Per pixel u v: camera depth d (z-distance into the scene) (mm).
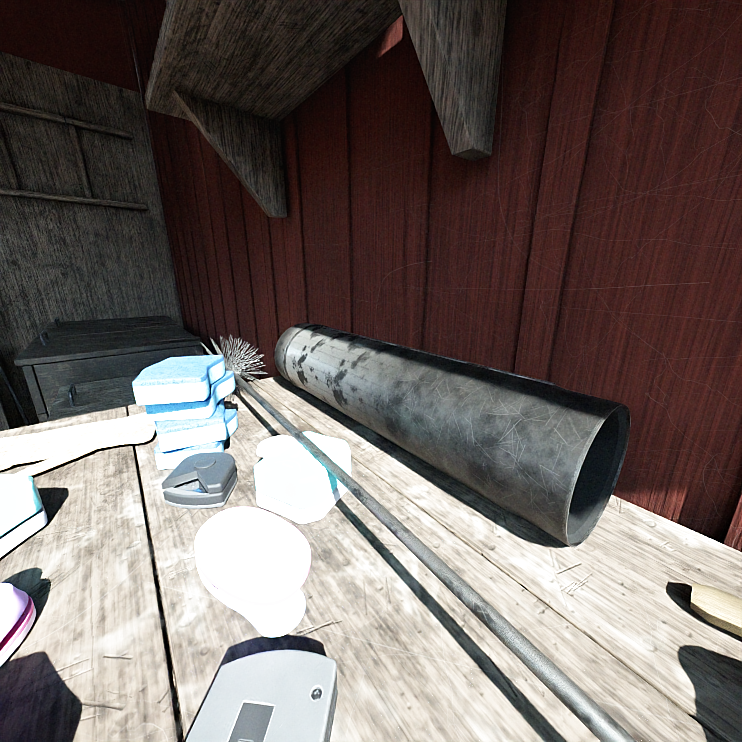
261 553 201
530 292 374
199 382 339
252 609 184
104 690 177
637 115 287
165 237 2164
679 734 162
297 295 857
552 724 163
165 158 1806
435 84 331
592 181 319
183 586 232
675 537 276
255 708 147
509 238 390
